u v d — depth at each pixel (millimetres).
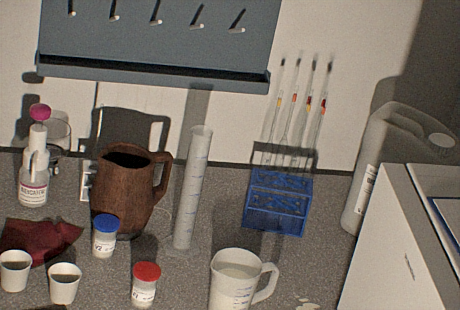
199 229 2277
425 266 1440
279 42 2379
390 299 1558
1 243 2122
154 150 2495
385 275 1585
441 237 1498
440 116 2553
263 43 2361
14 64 2319
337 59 2424
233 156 2535
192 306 2071
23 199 2221
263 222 2332
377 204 1640
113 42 2309
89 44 2303
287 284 2178
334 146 2559
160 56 2344
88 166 2264
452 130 2577
